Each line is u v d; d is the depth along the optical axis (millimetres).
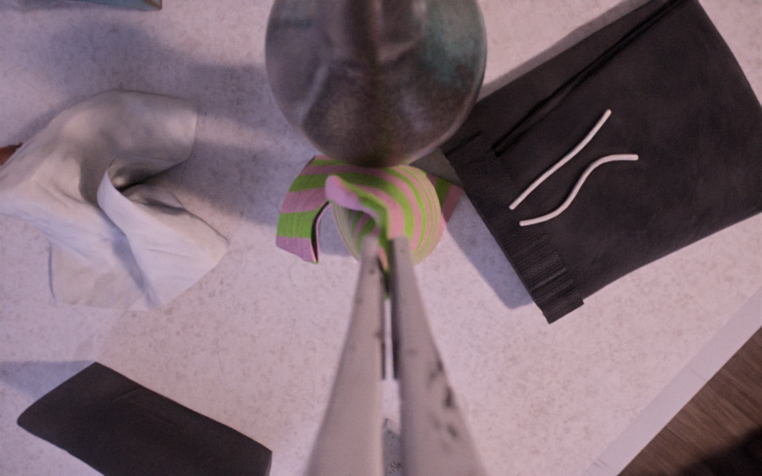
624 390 413
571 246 358
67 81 395
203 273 373
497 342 412
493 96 366
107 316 422
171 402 425
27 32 391
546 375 414
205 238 365
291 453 433
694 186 349
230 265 411
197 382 427
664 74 342
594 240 358
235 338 420
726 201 353
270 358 422
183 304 418
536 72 361
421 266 405
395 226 116
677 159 348
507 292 405
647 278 399
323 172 229
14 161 337
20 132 403
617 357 409
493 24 376
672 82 341
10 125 402
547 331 409
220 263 412
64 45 391
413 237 144
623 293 402
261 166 399
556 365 412
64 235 367
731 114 338
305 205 210
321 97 147
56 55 393
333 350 418
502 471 428
